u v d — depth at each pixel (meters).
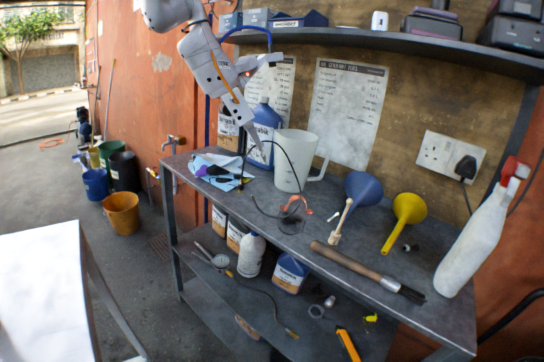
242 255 0.719
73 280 0.254
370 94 0.484
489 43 0.180
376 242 0.391
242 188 0.502
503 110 0.248
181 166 0.700
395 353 0.528
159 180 1.457
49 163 2.563
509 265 0.265
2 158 2.586
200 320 0.989
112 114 2.516
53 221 1.556
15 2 2.475
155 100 1.482
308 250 0.384
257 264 0.721
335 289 0.680
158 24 0.311
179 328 0.933
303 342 0.505
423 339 0.447
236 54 0.793
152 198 2.018
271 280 0.734
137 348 0.612
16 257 0.261
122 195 1.662
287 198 0.554
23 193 1.850
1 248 0.267
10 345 0.141
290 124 0.701
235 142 0.769
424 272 0.297
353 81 0.510
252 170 0.698
